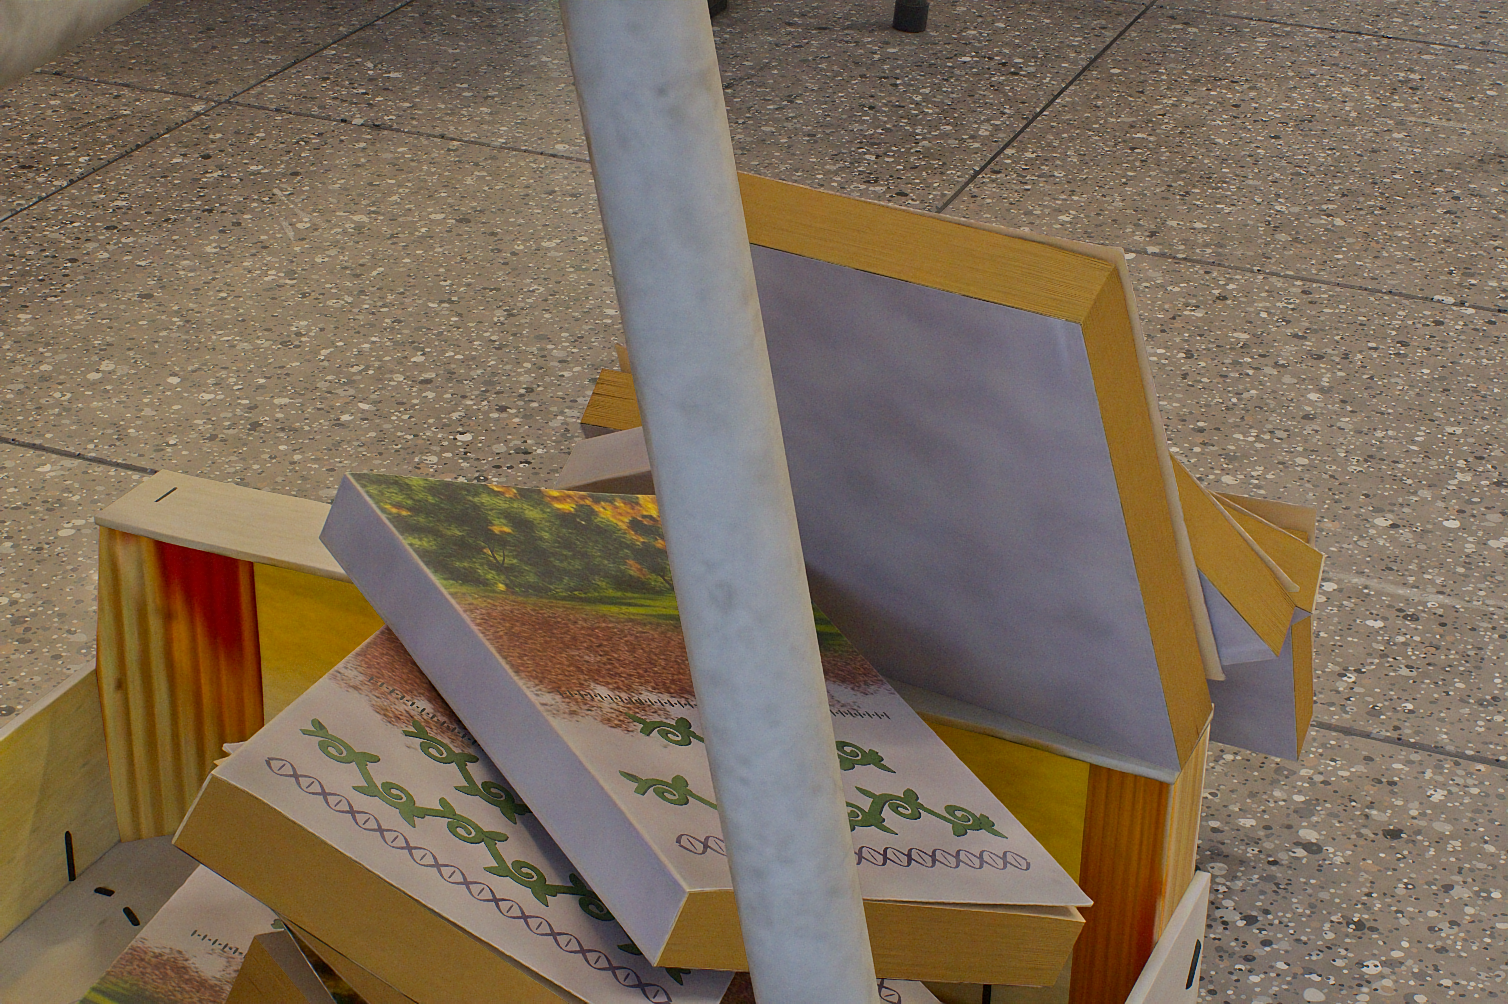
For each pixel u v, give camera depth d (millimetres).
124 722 850
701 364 364
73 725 834
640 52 345
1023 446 625
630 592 661
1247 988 831
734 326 364
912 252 602
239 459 1132
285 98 1532
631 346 368
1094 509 631
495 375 1211
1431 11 1727
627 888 556
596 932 563
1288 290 1318
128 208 1379
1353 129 1526
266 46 1613
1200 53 1641
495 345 1240
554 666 609
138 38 1621
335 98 1534
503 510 678
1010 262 593
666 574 677
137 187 1405
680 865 548
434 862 557
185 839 549
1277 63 1627
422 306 1277
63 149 1452
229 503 830
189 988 628
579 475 771
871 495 675
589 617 640
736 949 555
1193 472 1141
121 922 832
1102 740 715
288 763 561
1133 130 1516
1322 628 1027
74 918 833
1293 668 848
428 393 1193
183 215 1372
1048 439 618
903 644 727
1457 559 1078
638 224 356
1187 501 690
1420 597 1050
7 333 1239
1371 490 1130
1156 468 638
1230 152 1488
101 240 1340
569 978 544
